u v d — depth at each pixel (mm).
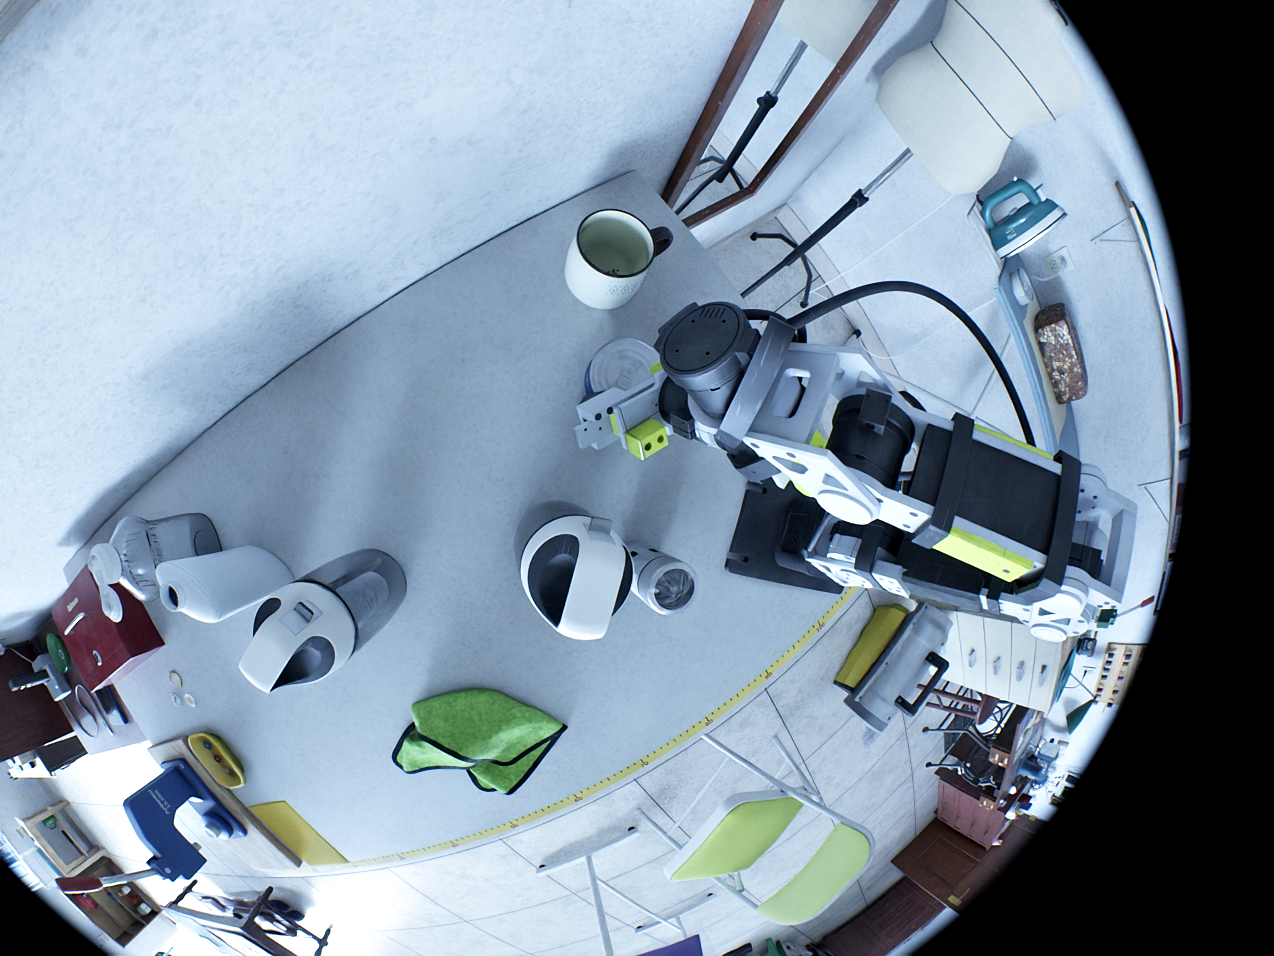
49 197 119
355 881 930
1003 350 571
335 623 257
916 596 1073
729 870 593
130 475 420
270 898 838
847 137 892
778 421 218
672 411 345
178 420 413
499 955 795
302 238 321
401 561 448
